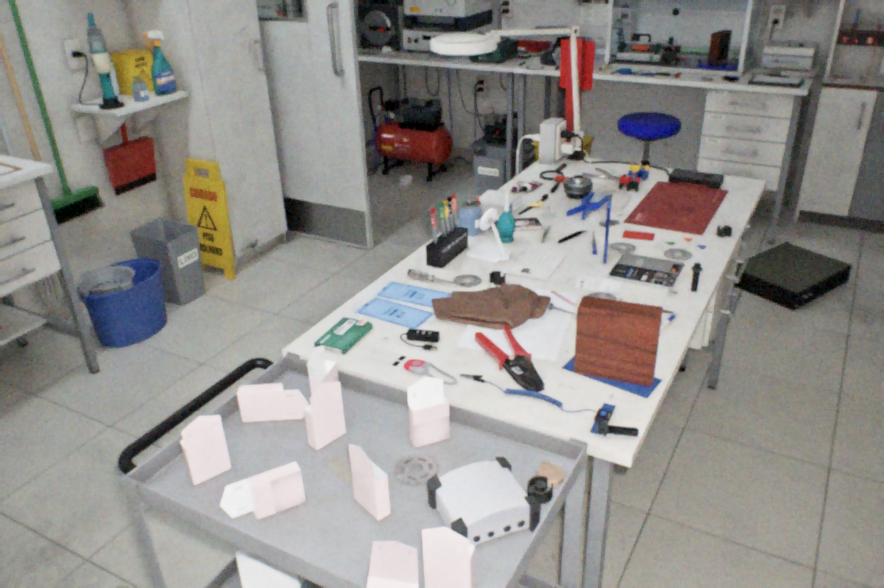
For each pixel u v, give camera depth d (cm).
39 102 299.8
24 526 224.3
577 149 256.6
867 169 377.7
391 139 486.6
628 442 126.9
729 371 284.2
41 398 282.9
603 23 441.4
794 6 388.0
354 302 174.5
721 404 266.2
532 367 145.8
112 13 327.1
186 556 211.7
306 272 372.4
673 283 176.8
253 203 372.5
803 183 395.4
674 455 242.9
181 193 368.7
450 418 131.8
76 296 281.7
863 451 241.7
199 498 116.9
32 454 253.8
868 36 363.3
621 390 140.3
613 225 210.0
